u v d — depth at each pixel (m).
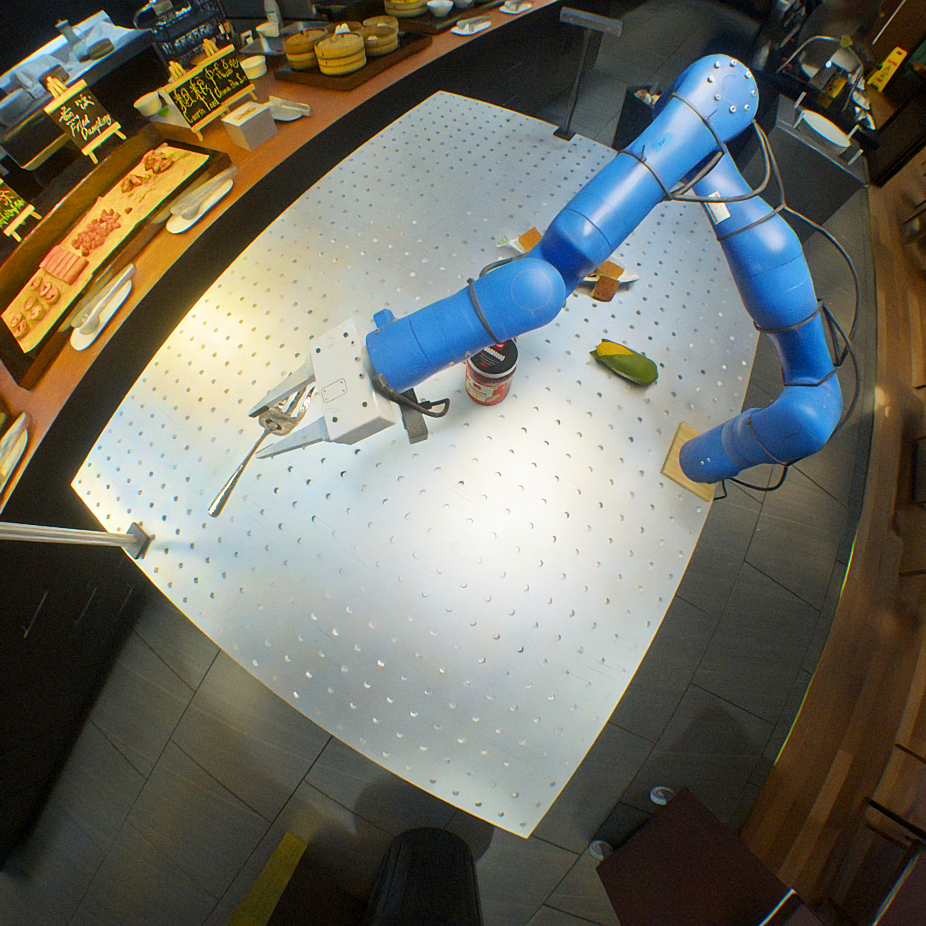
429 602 0.635
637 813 1.140
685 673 1.306
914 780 1.066
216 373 0.747
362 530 0.666
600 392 0.742
